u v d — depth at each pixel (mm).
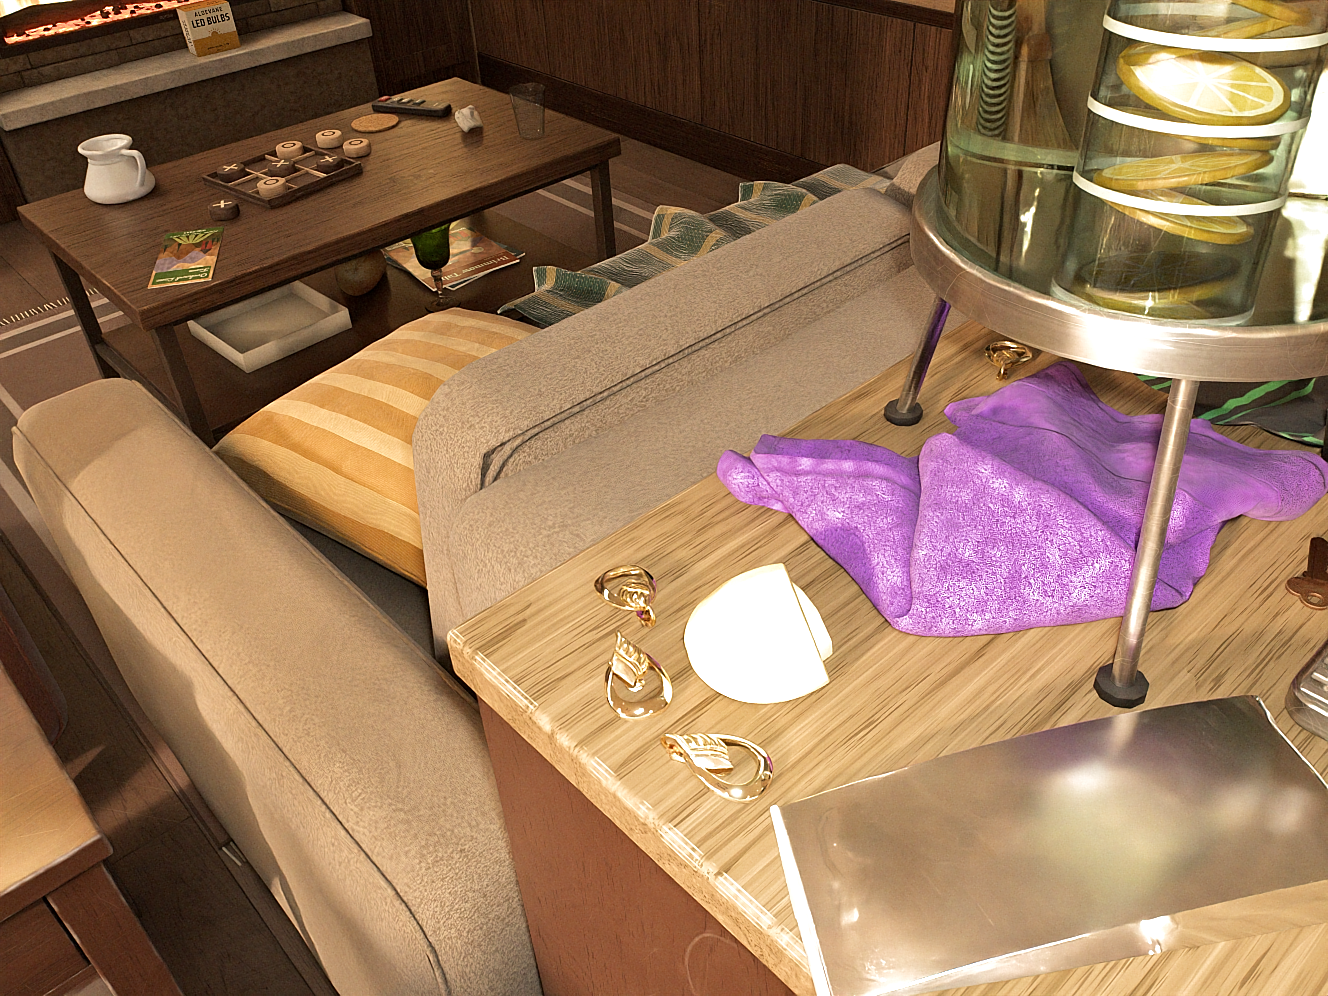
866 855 408
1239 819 392
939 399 661
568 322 805
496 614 532
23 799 796
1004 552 492
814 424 646
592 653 509
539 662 506
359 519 1123
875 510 530
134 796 1516
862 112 2705
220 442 1254
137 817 1488
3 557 1939
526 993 780
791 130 2904
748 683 469
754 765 454
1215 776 407
